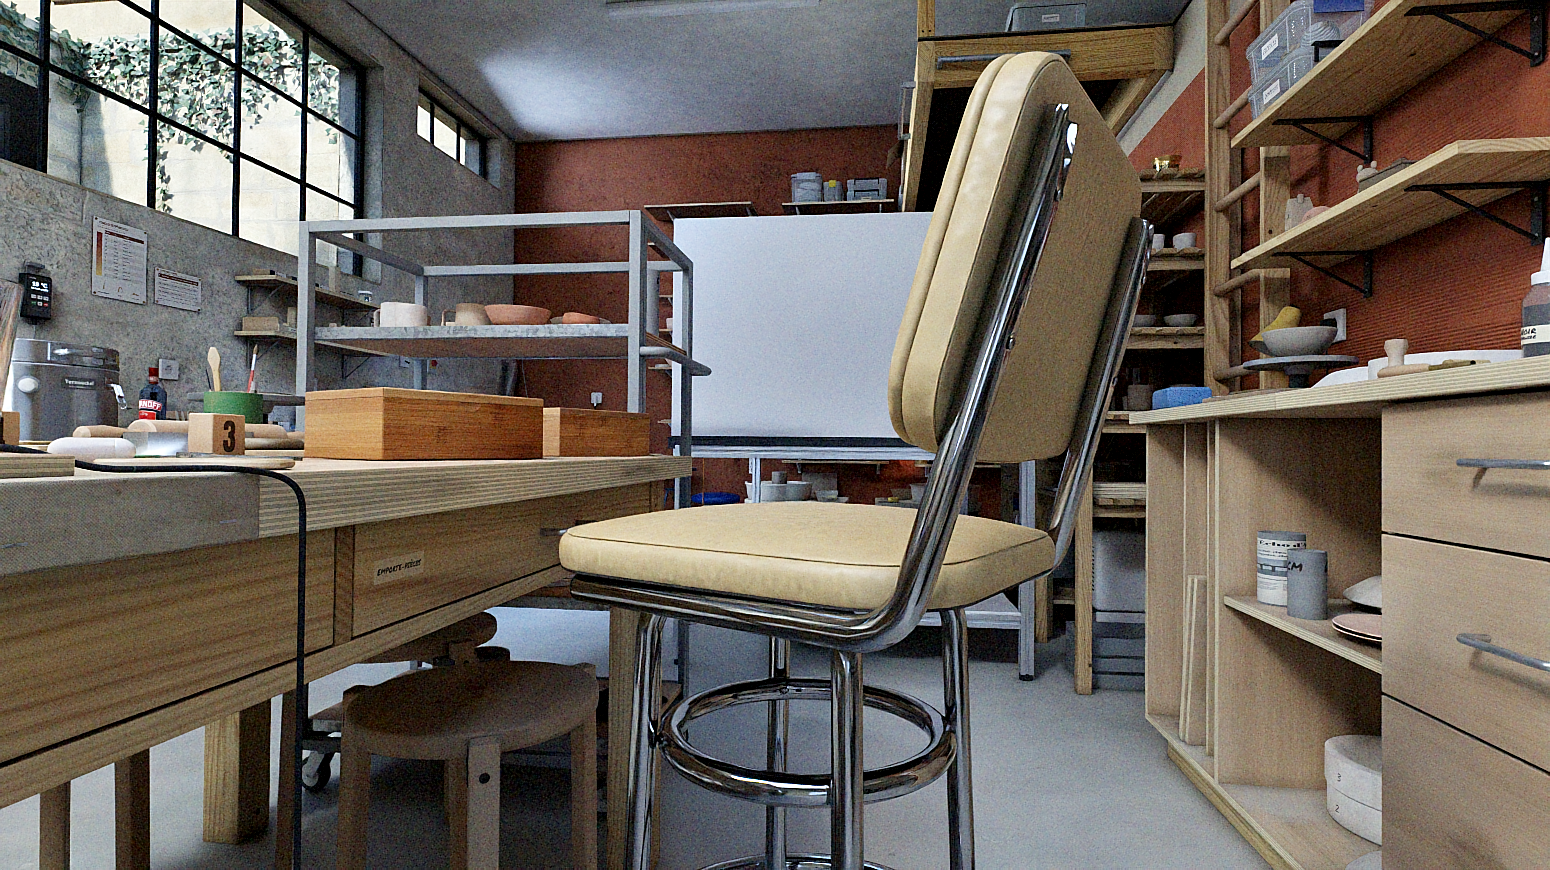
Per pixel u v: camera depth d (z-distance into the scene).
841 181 5.813
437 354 2.040
